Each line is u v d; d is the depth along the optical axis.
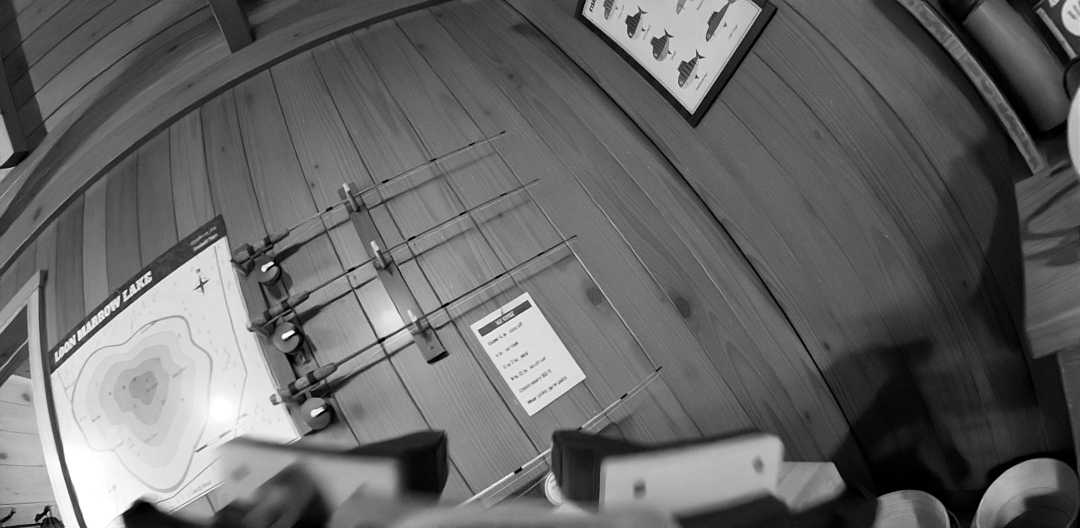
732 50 0.673
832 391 0.862
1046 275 0.123
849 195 0.617
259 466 0.058
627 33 0.880
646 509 0.053
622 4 0.831
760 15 0.565
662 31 0.790
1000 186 0.324
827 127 0.592
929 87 0.374
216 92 0.858
